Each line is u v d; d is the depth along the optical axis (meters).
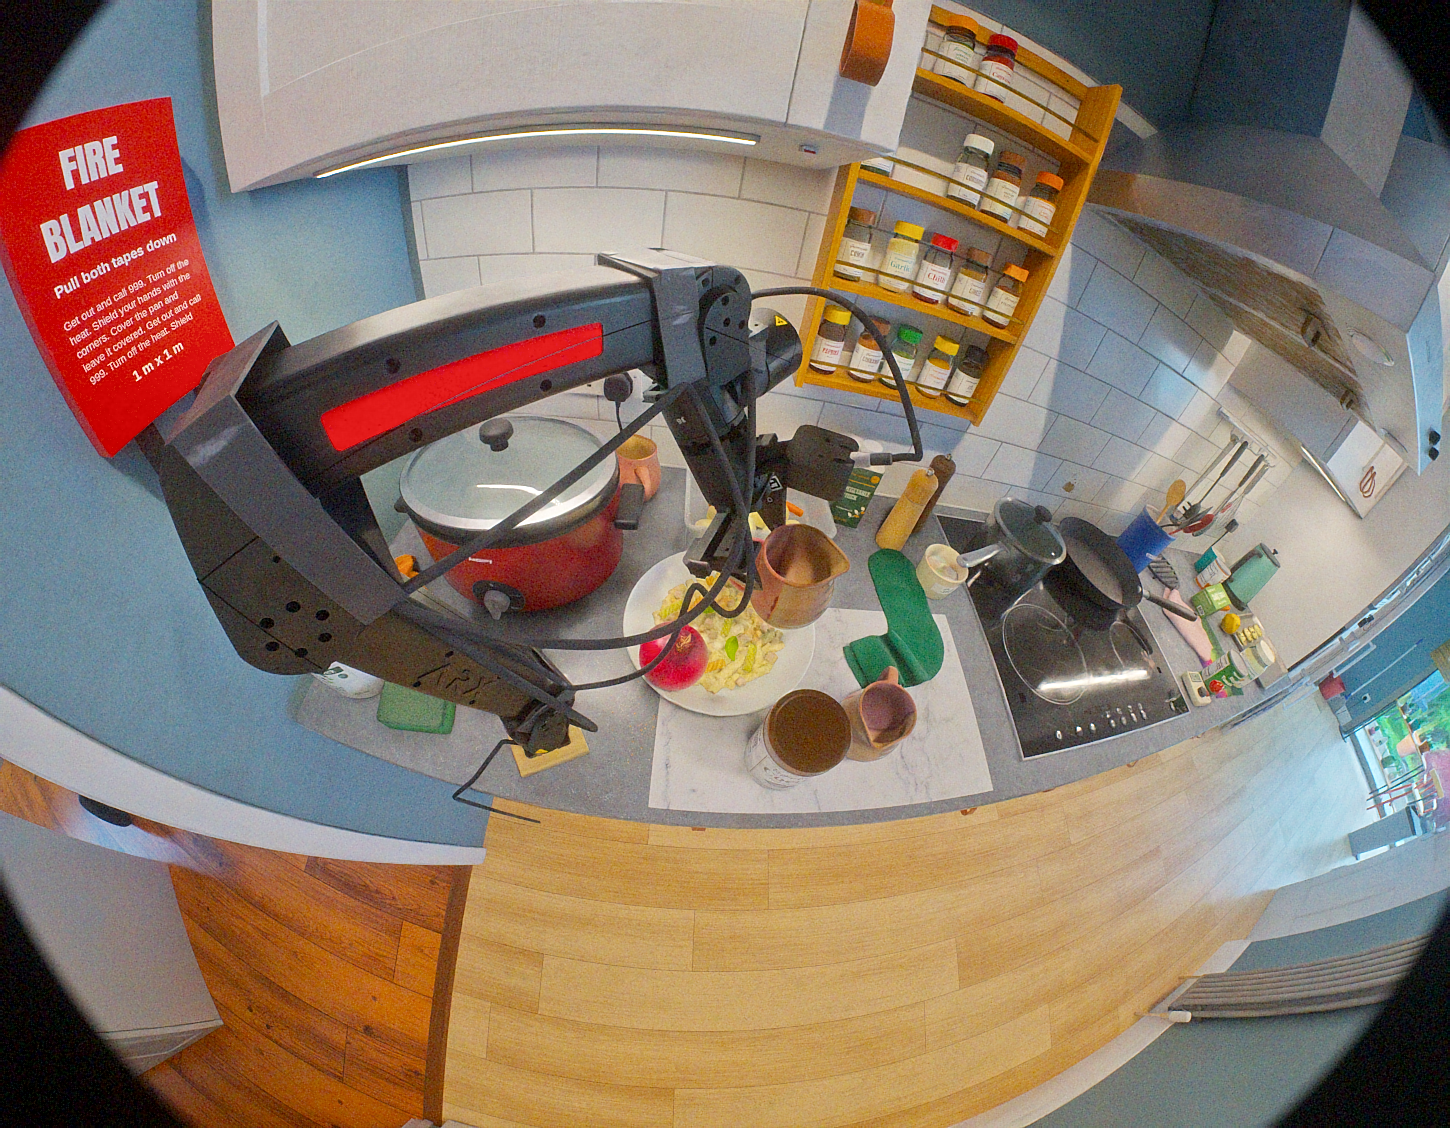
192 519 0.060
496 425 0.421
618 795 0.382
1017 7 0.202
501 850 0.877
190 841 0.426
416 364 0.114
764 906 0.890
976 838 1.052
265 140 0.121
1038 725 0.485
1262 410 0.474
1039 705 0.510
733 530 0.307
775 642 0.522
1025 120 0.282
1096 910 0.784
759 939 0.815
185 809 0.138
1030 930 0.783
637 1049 0.534
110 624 0.107
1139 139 0.274
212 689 0.220
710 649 0.491
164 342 0.131
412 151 0.214
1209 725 0.477
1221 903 0.611
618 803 0.376
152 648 0.152
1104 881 0.863
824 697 0.373
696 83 0.166
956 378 0.595
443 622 0.145
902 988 0.695
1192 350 0.497
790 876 0.962
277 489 0.080
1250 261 0.171
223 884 0.411
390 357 0.105
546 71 0.151
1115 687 0.539
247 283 0.220
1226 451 0.586
